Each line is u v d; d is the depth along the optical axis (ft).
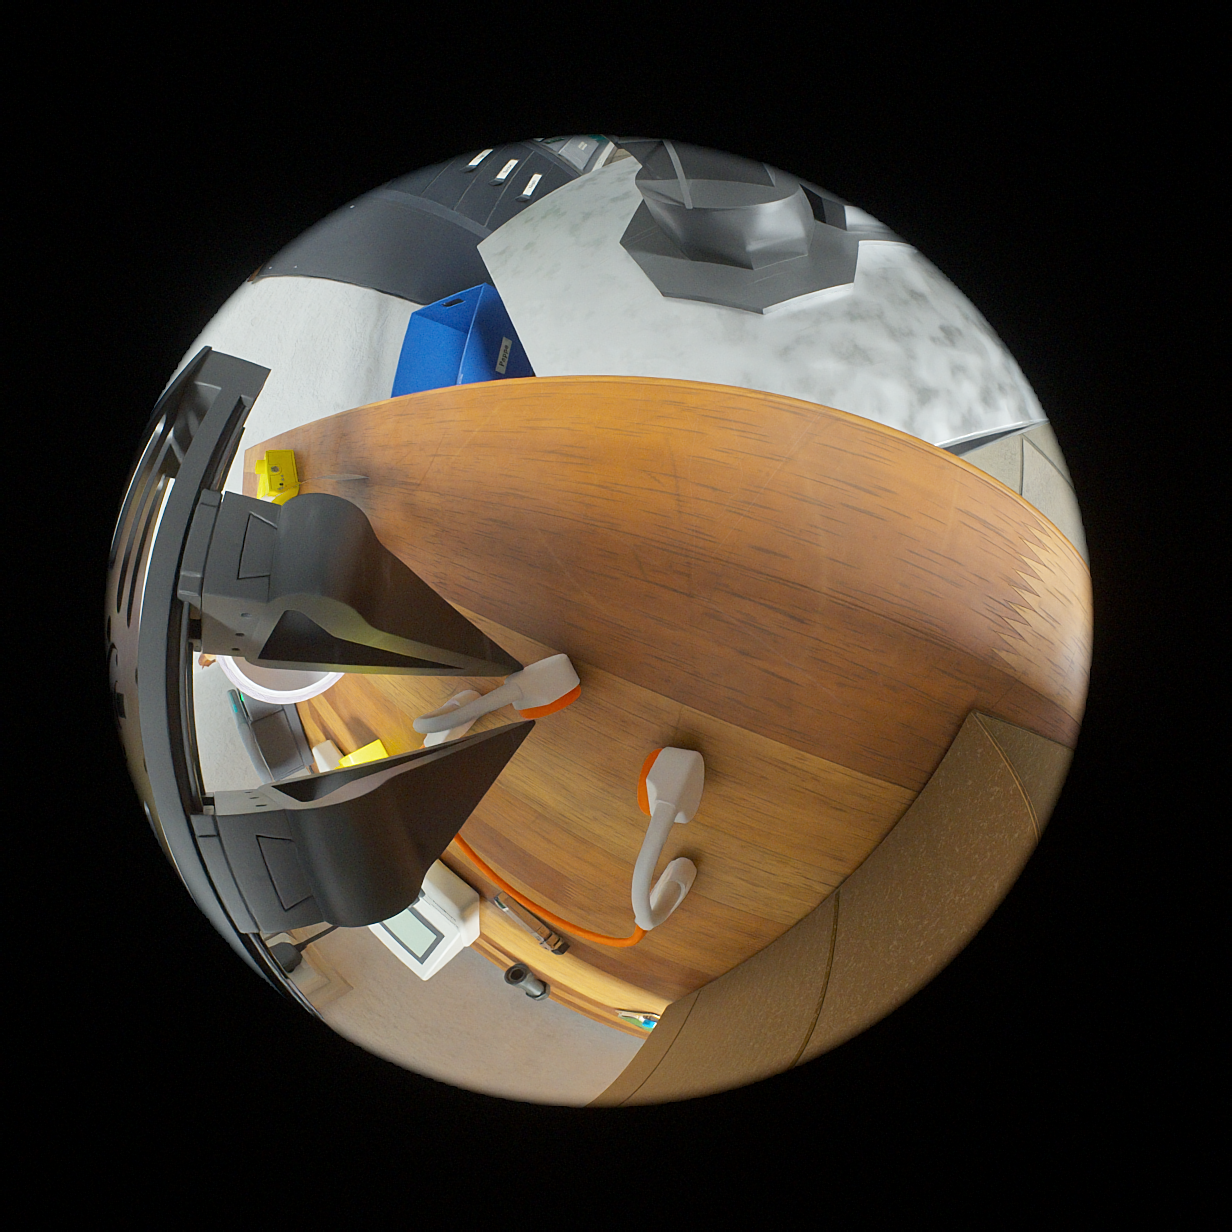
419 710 0.564
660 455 0.274
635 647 0.330
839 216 0.265
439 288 2.373
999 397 0.316
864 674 0.234
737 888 0.340
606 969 0.569
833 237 0.358
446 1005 0.841
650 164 0.264
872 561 0.214
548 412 0.311
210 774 1.344
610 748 0.375
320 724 1.048
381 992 0.765
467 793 0.219
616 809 0.396
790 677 0.266
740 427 0.237
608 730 0.370
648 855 0.215
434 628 0.244
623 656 0.338
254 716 1.039
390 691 0.608
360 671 0.267
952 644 0.189
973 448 0.758
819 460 0.215
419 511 0.438
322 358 2.247
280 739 1.169
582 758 0.399
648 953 0.469
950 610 0.186
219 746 1.594
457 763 0.222
